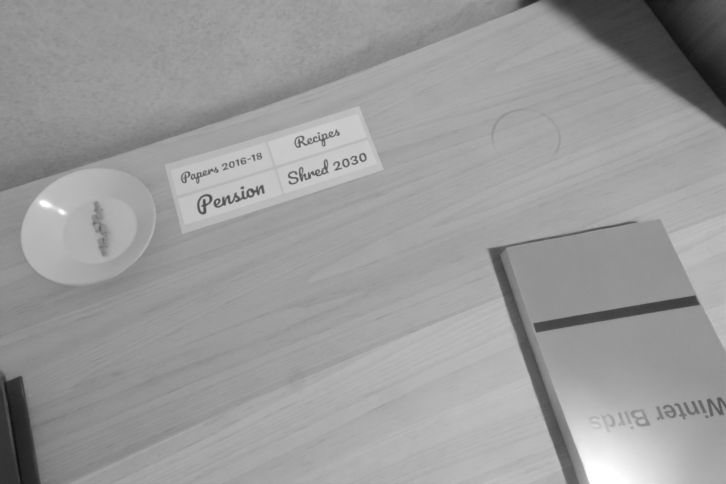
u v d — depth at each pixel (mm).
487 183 446
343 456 378
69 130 444
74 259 427
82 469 384
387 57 517
